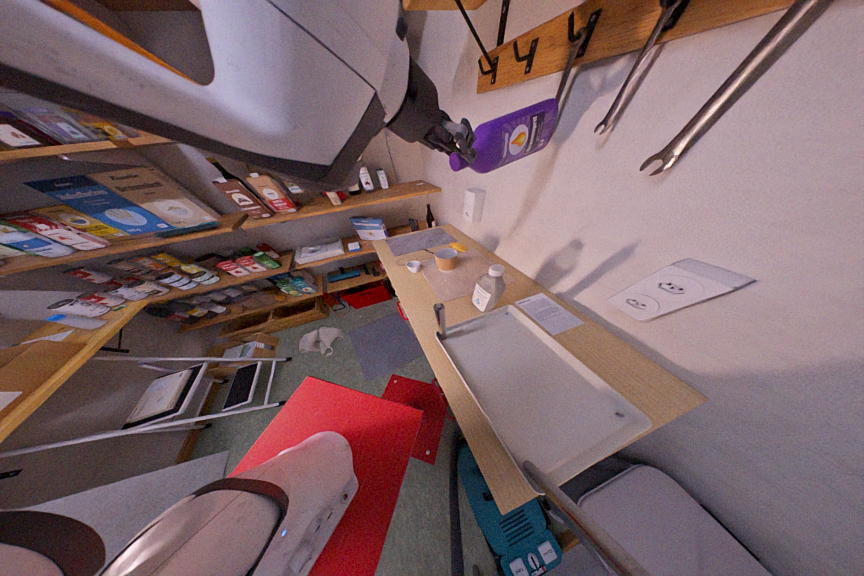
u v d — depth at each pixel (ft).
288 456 0.889
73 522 0.422
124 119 0.268
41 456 2.215
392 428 1.186
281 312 5.380
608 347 1.538
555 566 1.882
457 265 2.584
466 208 2.575
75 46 0.216
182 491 2.591
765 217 0.770
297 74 0.333
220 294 4.218
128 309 2.714
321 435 1.153
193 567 0.432
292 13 0.280
